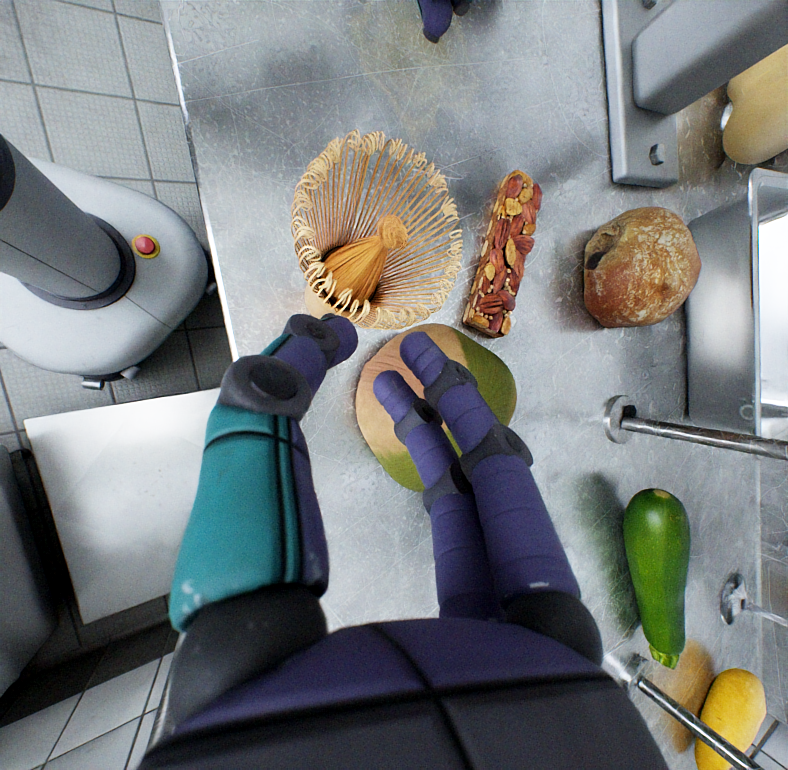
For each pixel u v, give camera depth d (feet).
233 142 0.557
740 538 1.466
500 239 0.753
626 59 0.911
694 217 1.181
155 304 2.214
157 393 2.943
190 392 2.817
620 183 0.996
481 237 0.786
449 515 0.227
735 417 1.070
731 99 1.208
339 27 0.622
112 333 2.125
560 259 0.902
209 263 2.741
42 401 2.623
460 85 0.741
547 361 0.901
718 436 0.798
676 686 1.285
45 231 1.373
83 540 2.557
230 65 0.550
